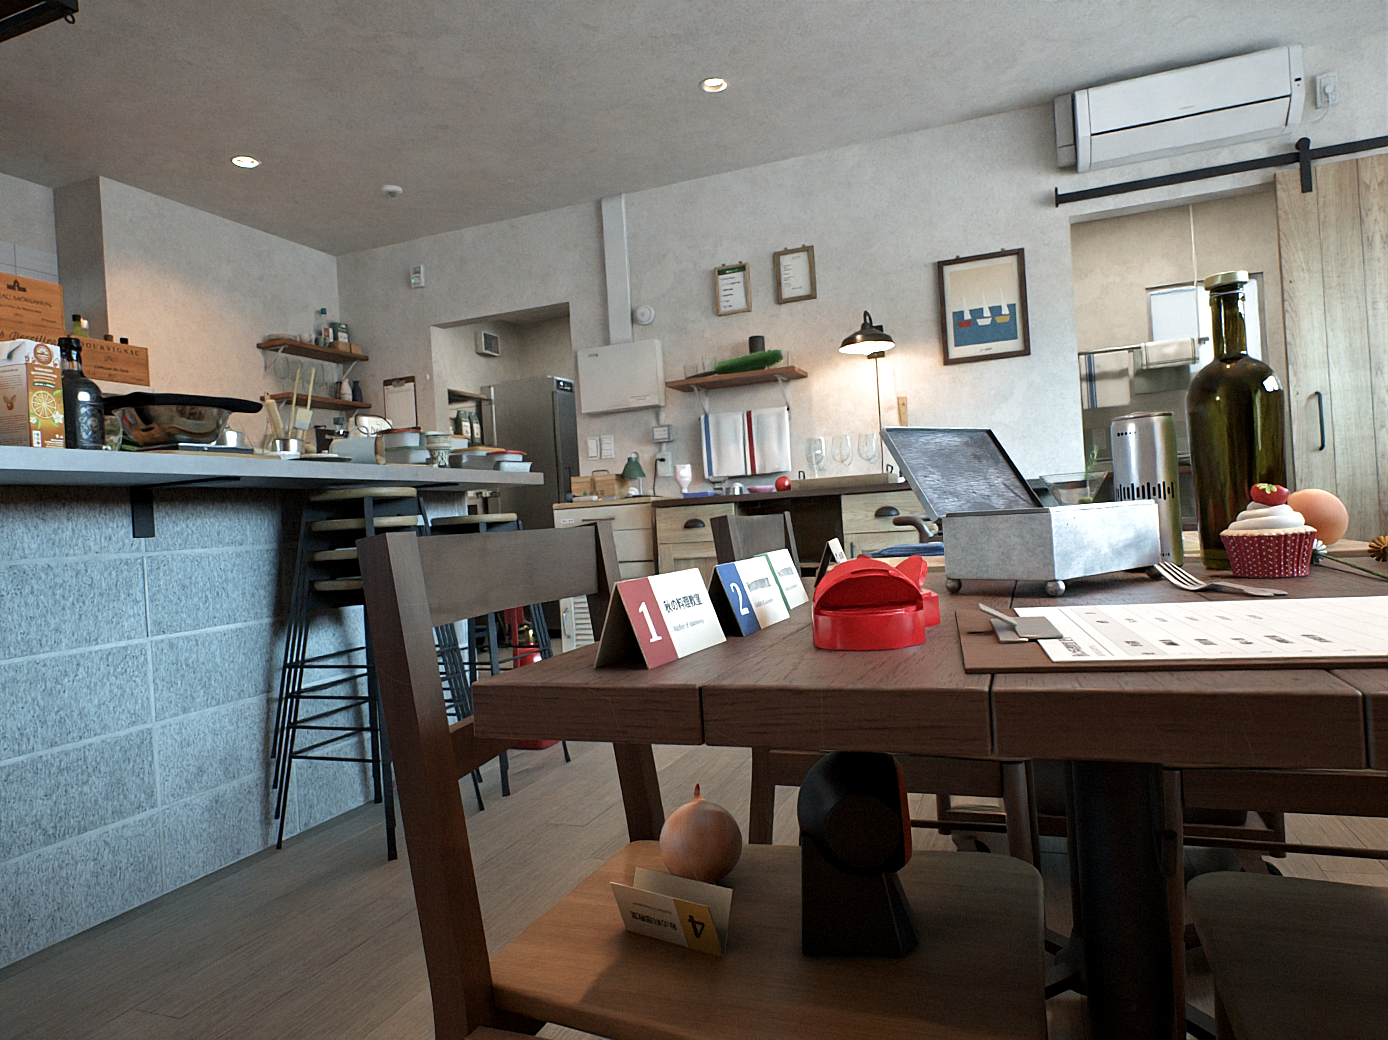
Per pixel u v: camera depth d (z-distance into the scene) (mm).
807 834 702
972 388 3918
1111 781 629
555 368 7083
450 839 663
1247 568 741
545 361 7116
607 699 437
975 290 3897
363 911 1890
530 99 3460
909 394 4018
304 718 2397
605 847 2175
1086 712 357
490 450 3048
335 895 1985
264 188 4155
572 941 735
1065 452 3784
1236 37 3327
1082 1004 1376
